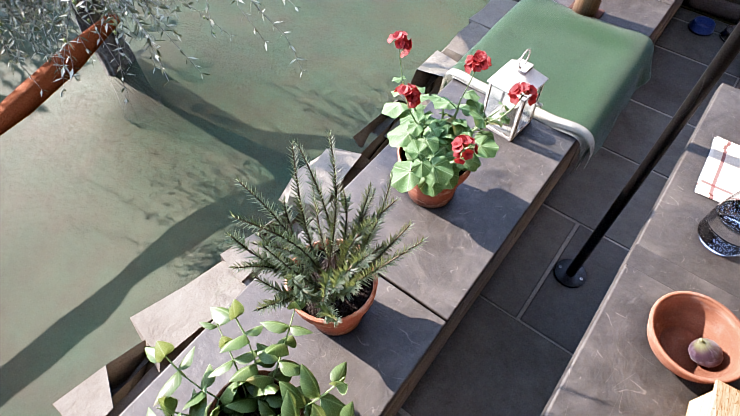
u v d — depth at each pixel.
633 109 2.350
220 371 0.930
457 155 1.062
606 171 2.136
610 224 1.543
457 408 1.589
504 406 1.591
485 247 1.295
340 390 0.879
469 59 1.139
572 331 1.730
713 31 2.666
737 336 0.887
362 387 1.094
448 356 1.685
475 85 1.634
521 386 1.626
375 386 1.095
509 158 1.467
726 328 0.908
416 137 1.182
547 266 1.876
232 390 0.912
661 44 2.622
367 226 0.892
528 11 1.854
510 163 1.456
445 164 1.134
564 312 1.771
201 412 0.899
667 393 0.891
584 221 1.991
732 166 1.183
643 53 1.723
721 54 1.024
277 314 1.193
